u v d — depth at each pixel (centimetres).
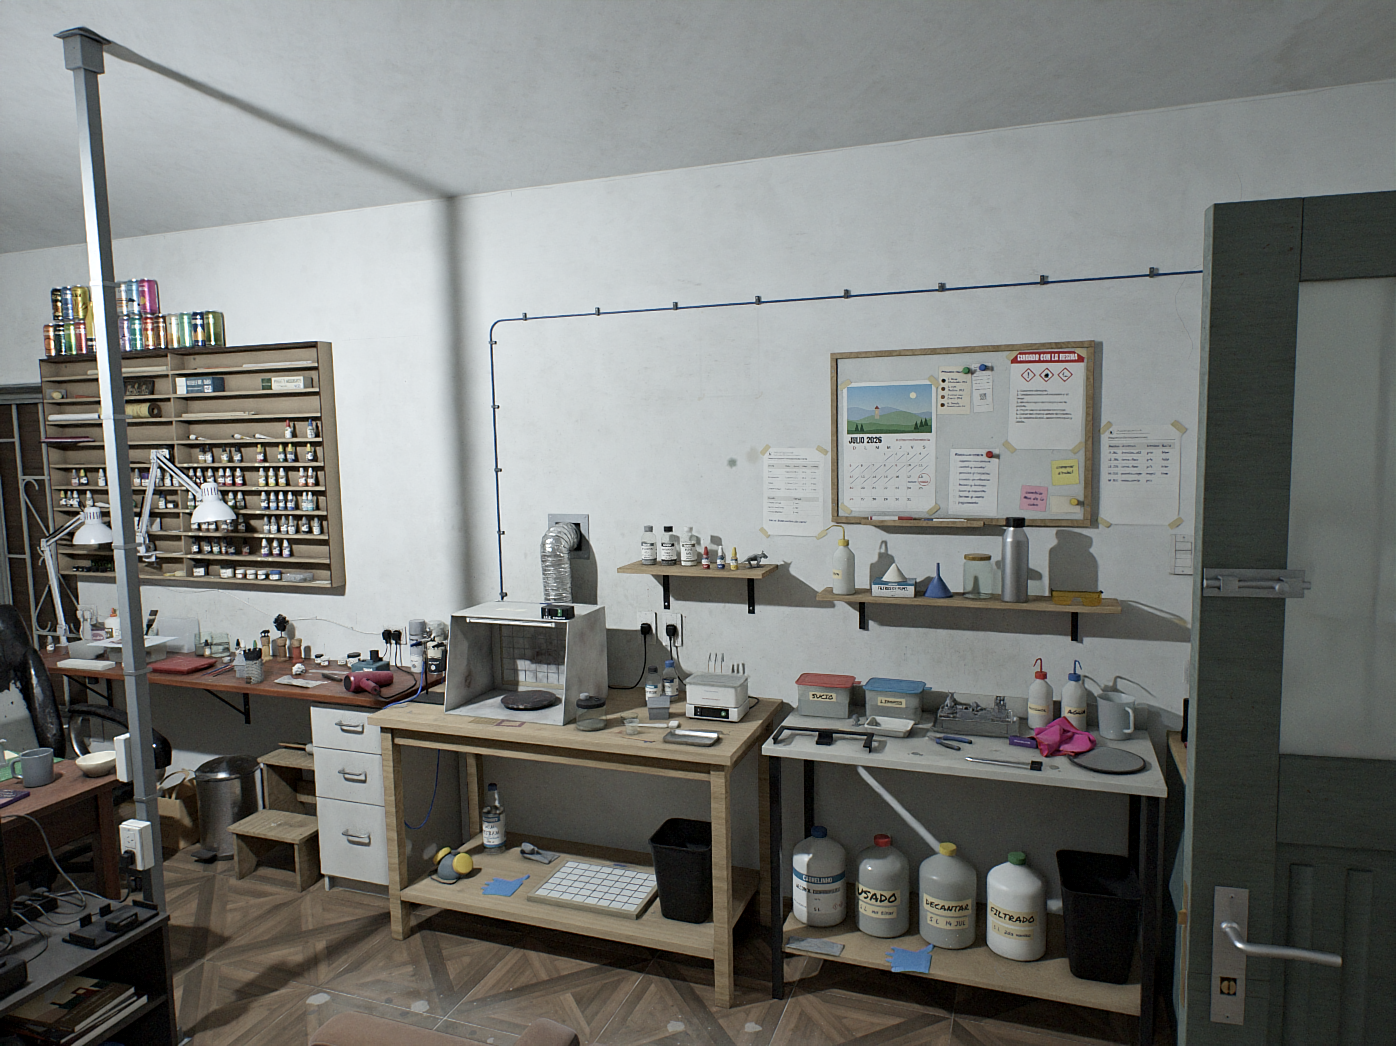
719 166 309.7
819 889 287.2
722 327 315.1
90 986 238.3
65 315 411.9
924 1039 261.1
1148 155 265.8
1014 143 277.7
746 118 276.1
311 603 389.5
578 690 304.3
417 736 307.9
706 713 296.3
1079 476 279.7
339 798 344.4
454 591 363.9
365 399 369.4
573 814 355.3
